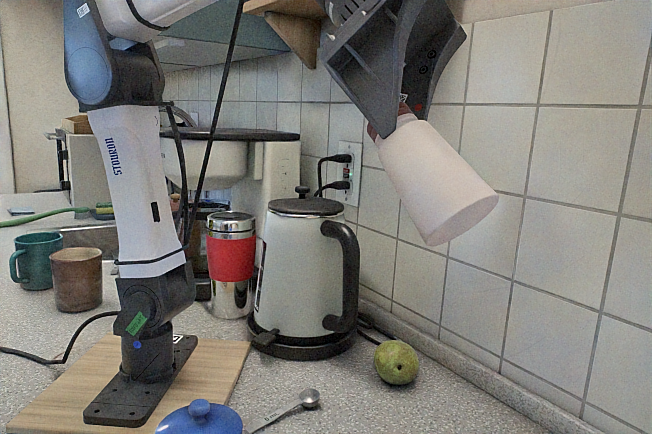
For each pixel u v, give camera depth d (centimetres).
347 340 71.1
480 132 61.1
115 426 50.9
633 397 48.1
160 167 55.4
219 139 82.0
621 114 46.9
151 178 53.5
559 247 53.4
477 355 64.5
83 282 79.2
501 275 60.2
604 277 49.5
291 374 64.6
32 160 208.4
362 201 83.2
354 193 84.2
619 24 46.3
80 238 133.4
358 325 79.1
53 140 211.3
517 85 56.1
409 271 74.5
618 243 48.1
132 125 51.2
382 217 79.0
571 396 53.7
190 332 75.2
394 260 77.3
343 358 69.4
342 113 86.0
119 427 50.8
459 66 63.0
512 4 56.7
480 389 63.1
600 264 49.8
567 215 52.3
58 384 58.0
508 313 59.8
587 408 52.2
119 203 53.8
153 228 53.6
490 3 59.2
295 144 90.4
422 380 64.6
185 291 57.6
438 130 67.1
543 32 52.9
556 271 54.0
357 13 37.2
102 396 54.4
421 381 64.4
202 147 81.4
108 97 49.4
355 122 83.0
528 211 56.3
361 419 55.7
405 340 75.1
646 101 44.9
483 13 60.2
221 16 89.1
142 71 52.8
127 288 54.7
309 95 94.9
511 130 57.3
